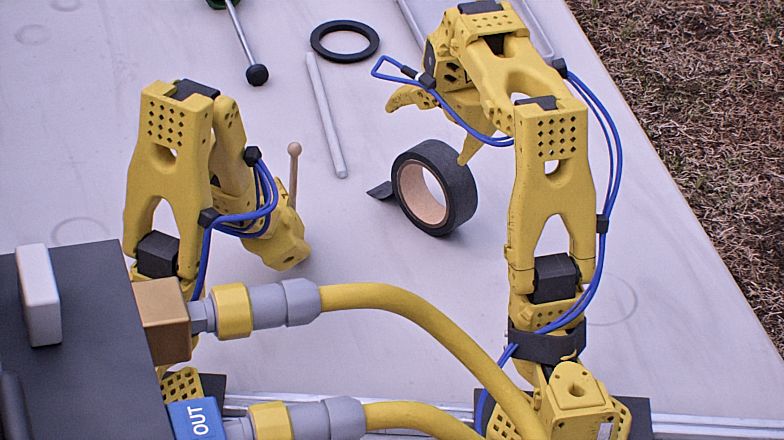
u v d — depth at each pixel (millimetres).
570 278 1556
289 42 2044
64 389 1247
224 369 1683
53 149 1896
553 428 1521
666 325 1747
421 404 1278
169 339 1311
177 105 1488
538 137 1506
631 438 1604
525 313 1561
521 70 1579
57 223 1815
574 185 1529
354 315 1740
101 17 2063
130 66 2001
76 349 1274
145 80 1985
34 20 2054
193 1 2092
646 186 1891
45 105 1947
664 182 1897
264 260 1699
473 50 1596
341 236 1818
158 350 1314
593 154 1925
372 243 1813
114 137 1914
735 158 3164
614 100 1992
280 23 2069
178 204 1523
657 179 1900
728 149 3198
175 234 1811
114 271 1331
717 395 1684
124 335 1285
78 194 1848
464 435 1285
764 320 2894
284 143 1918
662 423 1632
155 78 1988
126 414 1233
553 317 1572
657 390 1685
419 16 2083
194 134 1492
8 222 1814
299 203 1851
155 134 1507
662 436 1624
